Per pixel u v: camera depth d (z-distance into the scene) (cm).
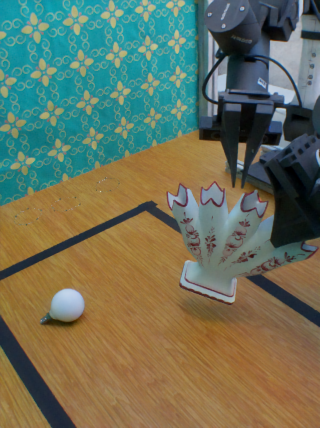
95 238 81.2
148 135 112.0
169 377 54.4
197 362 56.2
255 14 48.9
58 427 49.1
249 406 50.1
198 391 52.4
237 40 47.6
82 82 92.5
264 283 68.2
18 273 73.6
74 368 56.3
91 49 90.2
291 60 207.7
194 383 53.4
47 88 87.8
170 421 49.2
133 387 53.4
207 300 65.8
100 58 92.6
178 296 66.9
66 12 82.7
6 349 59.5
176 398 51.8
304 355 55.8
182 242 78.6
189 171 101.8
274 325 60.7
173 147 113.8
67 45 86.2
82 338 60.7
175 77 108.8
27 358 58.0
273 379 53.1
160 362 56.5
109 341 60.0
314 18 70.9
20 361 57.6
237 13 45.8
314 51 73.5
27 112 87.4
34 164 94.0
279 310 63.1
